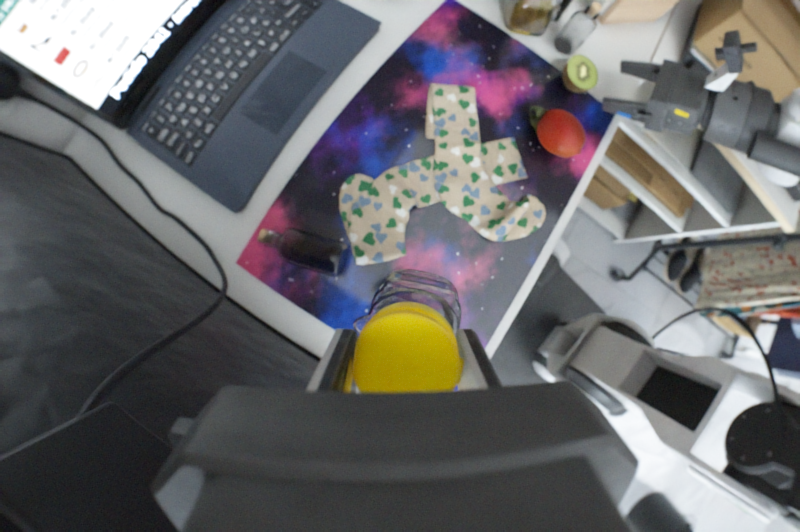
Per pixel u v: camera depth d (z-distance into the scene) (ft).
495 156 1.360
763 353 1.177
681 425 1.263
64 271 0.451
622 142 2.964
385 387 0.358
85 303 0.447
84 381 0.318
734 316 1.427
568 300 3.614
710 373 1.342
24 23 0.394
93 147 0.897
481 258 1.321
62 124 0.804
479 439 0.201
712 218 2.881
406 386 0.362
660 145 2.416
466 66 1.365
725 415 4.975
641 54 1.671
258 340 0.940
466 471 0.179
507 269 1.346
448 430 0.206
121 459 0.214
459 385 0.422
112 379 0.321
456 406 0.231
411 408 0.223
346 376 0.325
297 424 0.186
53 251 0.456
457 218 1.307
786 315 2.591
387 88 1.268
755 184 1.924
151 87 0.932
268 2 1.107
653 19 1.694
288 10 1.132
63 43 0.538
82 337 0.379
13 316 0.265
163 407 0.422
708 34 1.517
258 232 1.099
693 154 2.551
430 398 0.237
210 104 1.036
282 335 1.091
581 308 3.651
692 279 4.147
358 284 1.189
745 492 0.925
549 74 1.473
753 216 2.399
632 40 1.664
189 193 1.035
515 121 1.405
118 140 0.939
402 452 0.182
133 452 0.234
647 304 4.567
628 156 2.982
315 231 1.160
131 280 0.657
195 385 0.542
